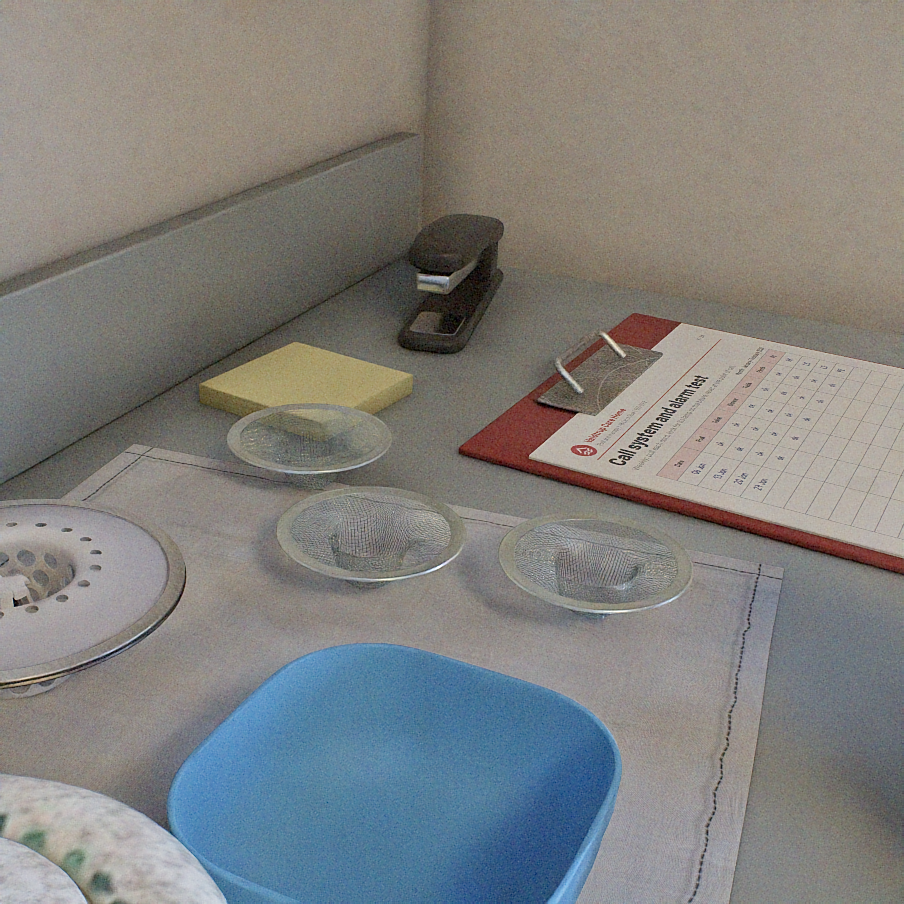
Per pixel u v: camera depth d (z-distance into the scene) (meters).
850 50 0.751
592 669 0.430
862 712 0.416
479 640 0.443
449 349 0.693
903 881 0.347
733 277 0.832
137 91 0.584
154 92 0.595
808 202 0.794
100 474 0.544
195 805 0.311
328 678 0.355
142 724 0.392
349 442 0.586
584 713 0.333
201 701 0.404
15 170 0.522
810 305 0.819
